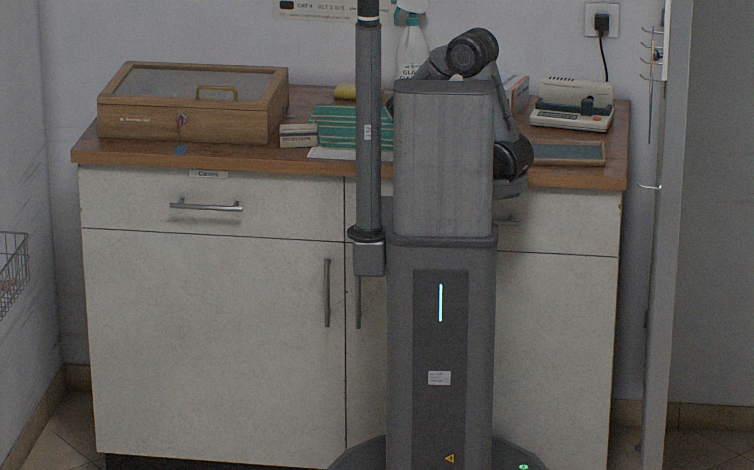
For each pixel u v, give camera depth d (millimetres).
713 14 4673
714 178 4838
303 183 4439
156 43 4892
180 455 4767
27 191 4891
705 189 4853
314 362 4616
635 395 5103
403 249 4001
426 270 4015
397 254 4007
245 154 4436
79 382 5301
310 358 4613
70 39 4917
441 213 3981
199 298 4589
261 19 4831
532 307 4486
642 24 4707
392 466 4209
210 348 4638
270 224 4490
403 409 4148
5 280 4296
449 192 3962
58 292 5208
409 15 4702
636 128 4814
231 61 4885
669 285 3719
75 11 4886
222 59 4886
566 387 4555
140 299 4611
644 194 4880
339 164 4387
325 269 4468
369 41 3897
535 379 4557
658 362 3786
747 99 4746
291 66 4869
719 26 4683
